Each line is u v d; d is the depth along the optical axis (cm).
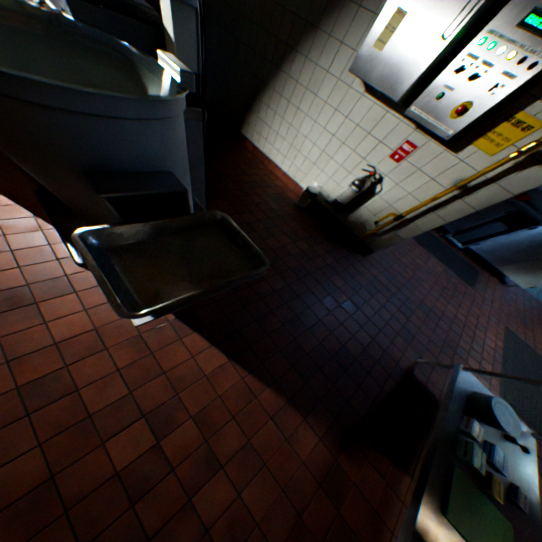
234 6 152.7
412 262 220.6
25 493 55.5
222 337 99.4
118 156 27.1
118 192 27.0
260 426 83.9
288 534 69.0
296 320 121.1
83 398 70.0
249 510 69.2
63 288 86.9
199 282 36.5
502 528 71.1
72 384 71.0
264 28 144.9
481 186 105.3
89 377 73.7
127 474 63.9
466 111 88.7
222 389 86.6
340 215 185.8
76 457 62.2
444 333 167.2
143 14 36.9
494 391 148.4
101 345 80.3
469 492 74.2
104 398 71.9
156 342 87.9
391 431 102.9
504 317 224.5
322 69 131.3
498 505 76.3
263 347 104.0
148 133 26.5
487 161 98.9
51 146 23.8
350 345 125.0
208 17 176.0
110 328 84.7
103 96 20.1
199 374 86.8
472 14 71.5
